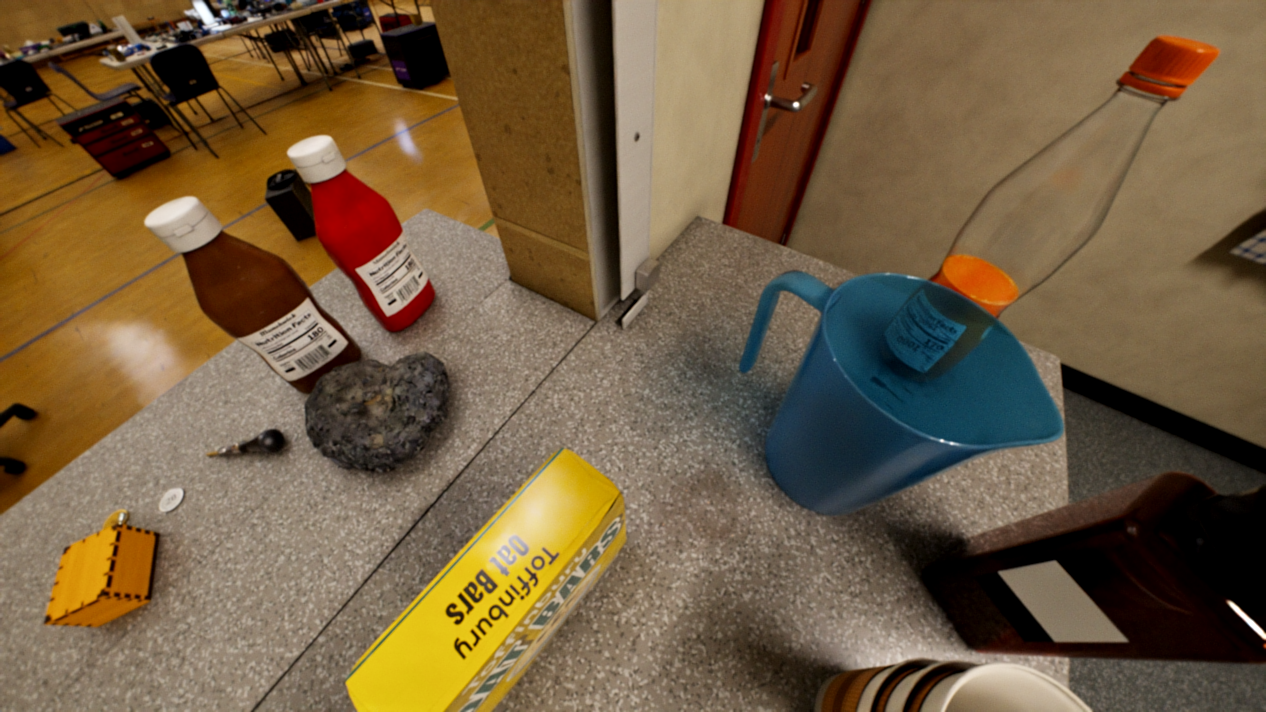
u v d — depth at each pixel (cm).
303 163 29.0
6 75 319.0
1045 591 18.5
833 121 128.6
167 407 38.9
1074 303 120.6
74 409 148.2
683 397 37.9
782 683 24.2
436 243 54.2
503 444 35.5
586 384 39.2
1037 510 29.8
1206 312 100.0
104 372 160.7
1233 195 82.6
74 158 339.2
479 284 48.5
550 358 41.2
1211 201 85.7
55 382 158.0
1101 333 121.1
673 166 42.3
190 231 24.7
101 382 157.0
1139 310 110.2
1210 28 69.4
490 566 17.2
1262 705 79.4
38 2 685.3
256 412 38.2
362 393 33.3
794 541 29.7
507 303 46.3
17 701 23.0
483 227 212.4
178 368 160.4
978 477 31.9
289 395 39.4
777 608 27.0
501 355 41.6
